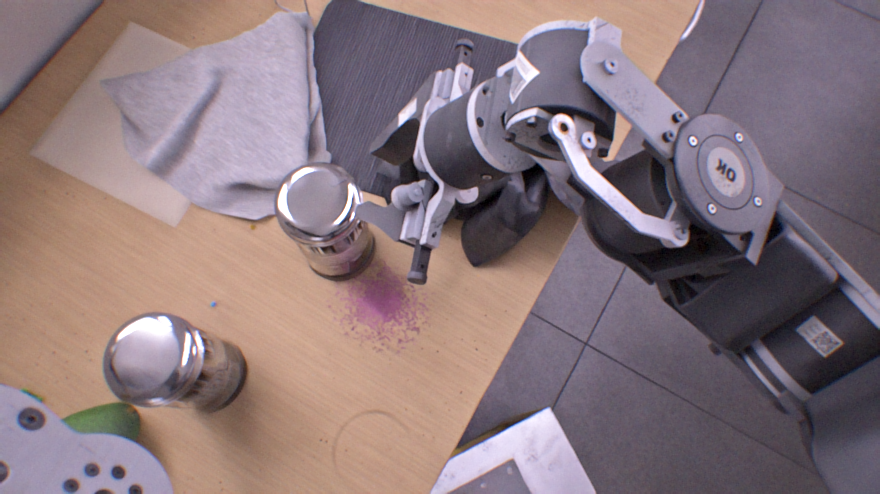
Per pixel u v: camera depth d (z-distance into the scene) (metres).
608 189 0.286
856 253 1.452
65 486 0.229
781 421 1.334
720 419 1.336
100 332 0.623
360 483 0.581
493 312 0.632
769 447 1.319
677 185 0.295
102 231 0.656
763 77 1.597
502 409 1.338
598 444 1.317
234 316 0.629
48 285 0.638
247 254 0.649
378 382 0.610
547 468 0.857
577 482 0.852
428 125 0.373
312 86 0.692
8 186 0.671
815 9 1.663
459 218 0.660
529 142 0.316
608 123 0.294
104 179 0.674
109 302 0.633
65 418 0.547
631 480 1.295
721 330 0.336
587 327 1.394
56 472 0.230
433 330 0.626
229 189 0.655
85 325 0.625
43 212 0.662
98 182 0.673
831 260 0.329
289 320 0.628
